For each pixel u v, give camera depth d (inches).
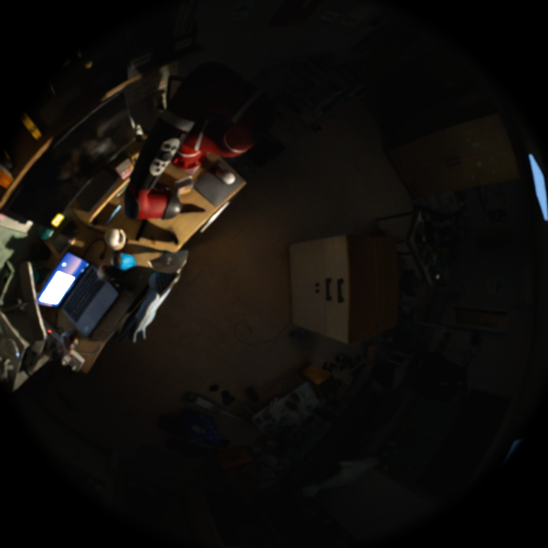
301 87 82.53
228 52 26.49
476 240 122.32
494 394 58.06
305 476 76.74
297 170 83.59
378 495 61.76
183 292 65.54
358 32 39.47
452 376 65.12
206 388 68.06
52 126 8.88
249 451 74.72
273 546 53.03
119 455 48.53
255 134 17.45
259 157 74.41
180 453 61.12
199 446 50.79
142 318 29.95
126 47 8.21
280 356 80.93
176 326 64.35
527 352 52.99
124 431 51.96
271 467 74.67
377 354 107.88
